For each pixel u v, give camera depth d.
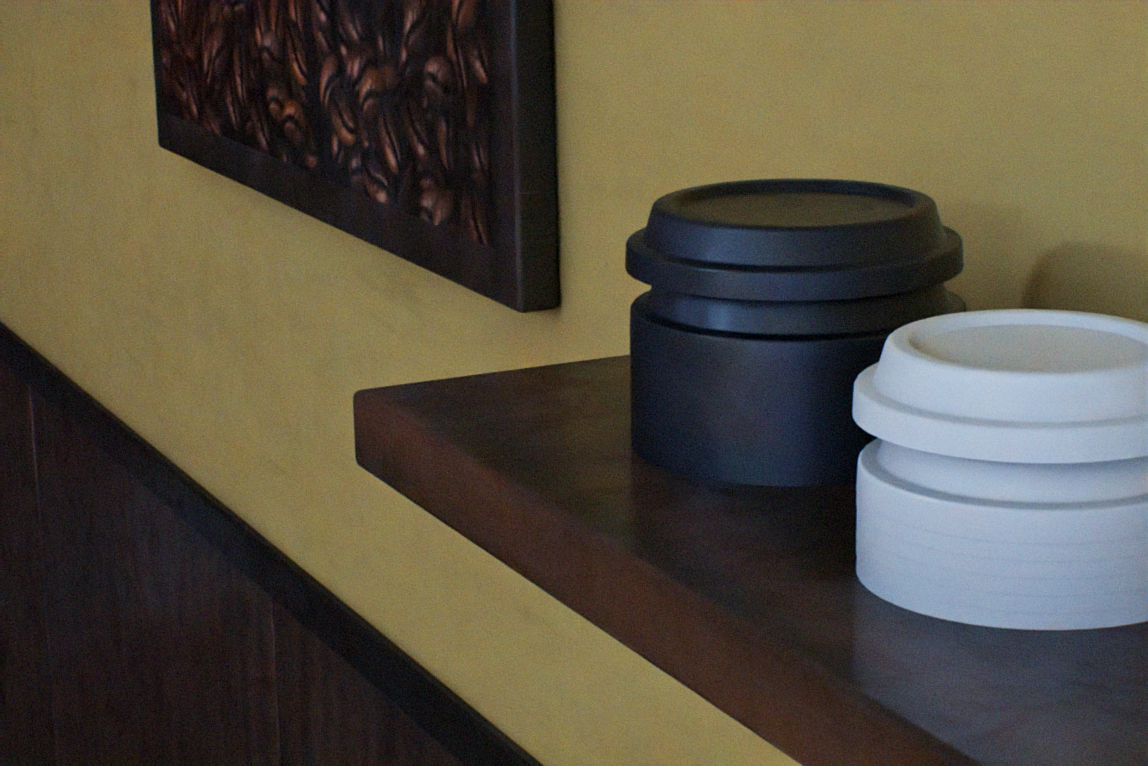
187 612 1.754
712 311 0.700
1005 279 0.831
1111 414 0.580
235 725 1.683
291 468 1.523
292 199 1.396
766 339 0.689
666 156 1.036
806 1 0.923
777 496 0.688
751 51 0.963
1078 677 0.554
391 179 1.256
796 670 0.568
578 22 1.095
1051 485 0.581
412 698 1.364
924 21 0.855
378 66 1.253
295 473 1.518
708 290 0.693
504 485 0.707
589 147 1.100
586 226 1.113
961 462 0.588
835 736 0.555
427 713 1.346
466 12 1.147
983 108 0.831
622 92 1.065
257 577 1.588
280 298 1.503
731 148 0.987
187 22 1.527
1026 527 0.578
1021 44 0.808
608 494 0.693
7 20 2.033
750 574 0.625
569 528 0.670
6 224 2.125
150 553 1.823
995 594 0.584
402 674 1.373
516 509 0.700
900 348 0.606
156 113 1.688
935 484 0.592
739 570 0.628
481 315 1.231
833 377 0.689
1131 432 0.577
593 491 0.696
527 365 1.189
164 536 1.784
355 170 1.300
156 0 1.581
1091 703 0.539
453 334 1.266
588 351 1.127
